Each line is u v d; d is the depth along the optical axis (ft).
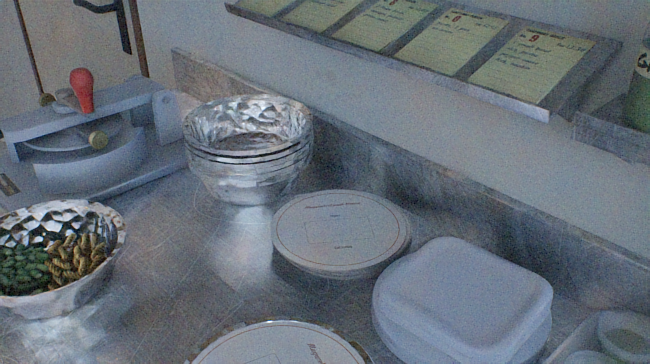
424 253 2.309
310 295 2.319
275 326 1.945
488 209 2.438
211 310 2.253
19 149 3.130
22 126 2.828
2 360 2.054
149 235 2.659
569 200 2.212
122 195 2.941
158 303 2.287
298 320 1.963
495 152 2.381
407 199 2.778
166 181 3.050
